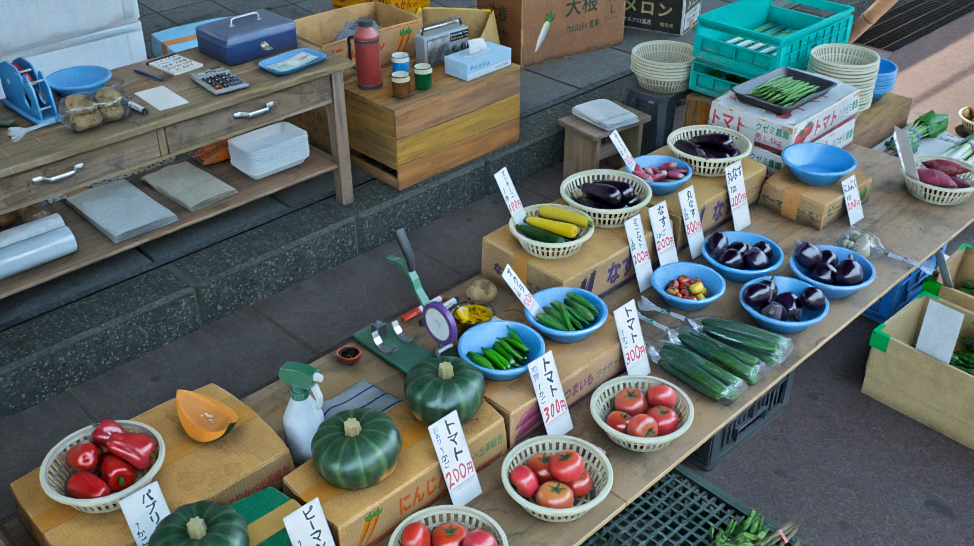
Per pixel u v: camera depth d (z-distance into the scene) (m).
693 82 3.715
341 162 3.202
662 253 2.499
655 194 2.643
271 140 3.181
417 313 2.357
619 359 2.137
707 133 2.806
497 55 3.499
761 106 2.932
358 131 3.420
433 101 3.321
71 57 3.406
